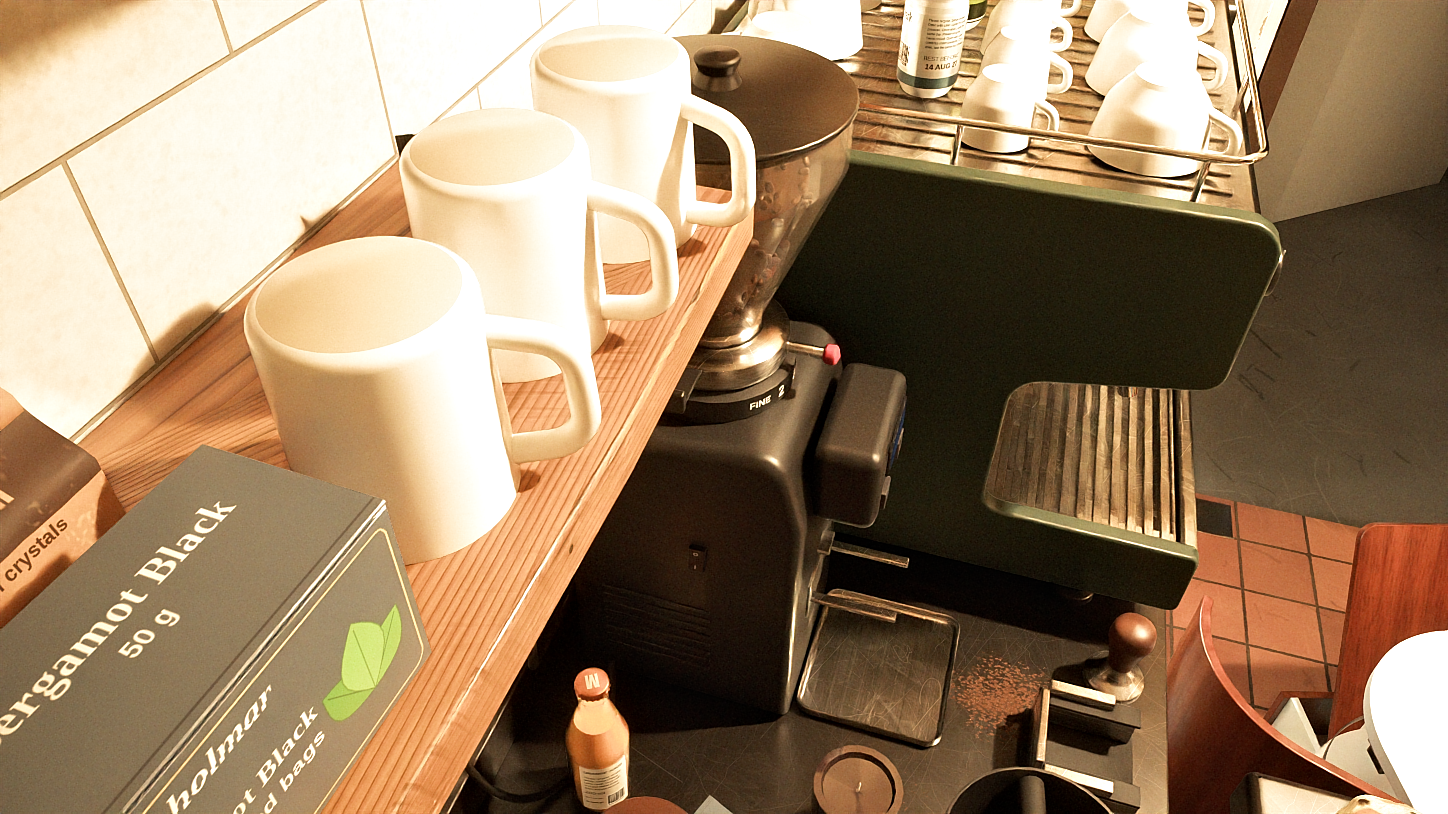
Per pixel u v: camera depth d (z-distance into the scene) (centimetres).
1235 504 243.3
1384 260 321.9
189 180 44.6
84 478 32.0
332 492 29.2
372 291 33.6
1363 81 309.4
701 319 50.6
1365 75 308.0
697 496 78.9
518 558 37.1
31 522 30.5
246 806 26.3
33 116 36.9
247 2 45.7
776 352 76.6
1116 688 98.2
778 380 78.1
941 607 106.9
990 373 88.0
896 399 81.1
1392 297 307.0
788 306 89.9
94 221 40.3
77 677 24.6
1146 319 80.1
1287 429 263.1
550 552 37.4
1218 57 86.9
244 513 28.6
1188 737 137.4
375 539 28.9
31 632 25.6
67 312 40.0
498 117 43.0
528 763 93.4
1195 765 137.0
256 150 48.1
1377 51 303.2
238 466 30.0
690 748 94.7
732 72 64.8
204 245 46.2
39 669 24.8
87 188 39.7
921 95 88.7
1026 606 107.1
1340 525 238.7
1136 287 78.6
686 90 48.2
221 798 25.3
